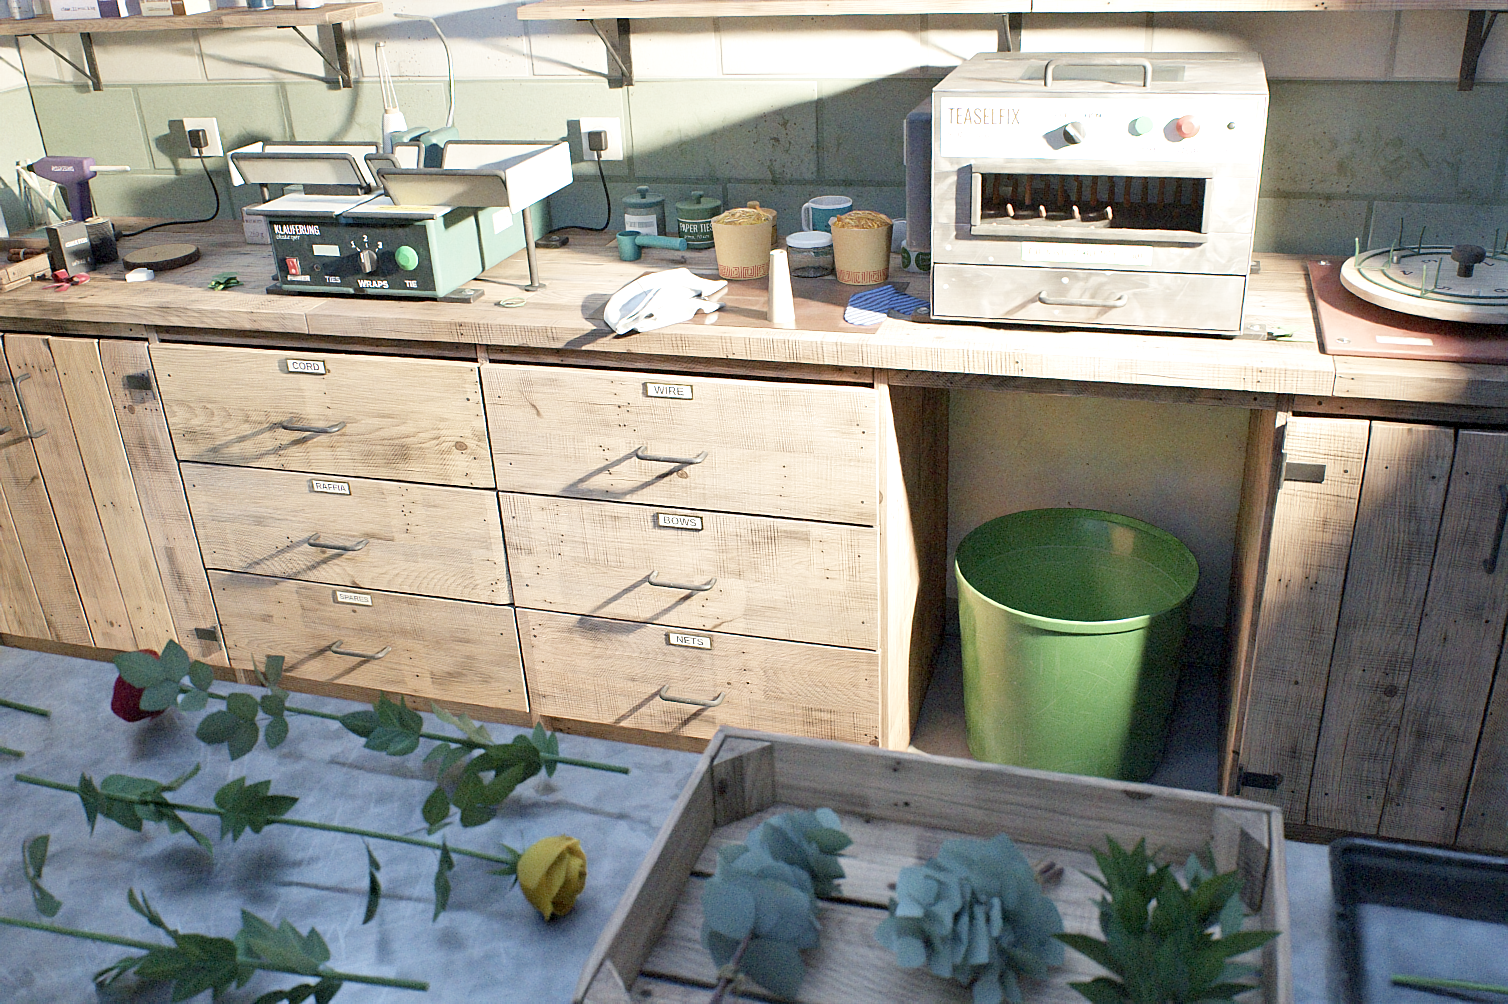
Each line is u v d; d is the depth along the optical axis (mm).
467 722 1129
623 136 2692
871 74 2494
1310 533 1986
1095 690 2319
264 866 1037
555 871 951
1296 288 2210
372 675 2695
